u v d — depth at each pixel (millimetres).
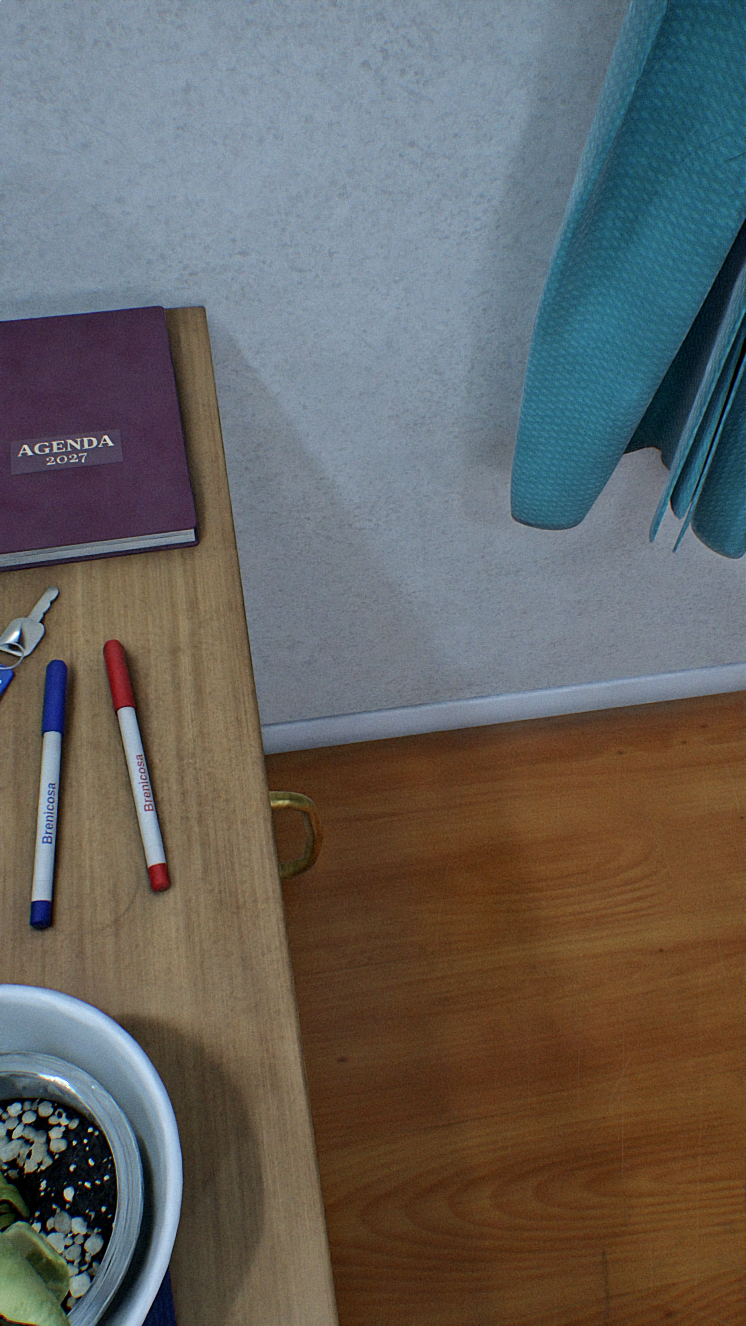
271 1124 463
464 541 1099
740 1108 1172
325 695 1313
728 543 935
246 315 811
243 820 545
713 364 744
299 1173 453
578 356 792
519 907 1294
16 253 733
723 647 1390
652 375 785
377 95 684
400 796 1373
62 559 635
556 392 816
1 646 597
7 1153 385
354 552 1082
